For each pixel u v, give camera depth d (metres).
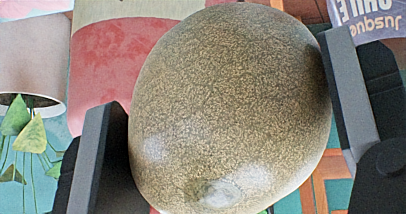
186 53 0.140
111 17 0.231
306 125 0.132
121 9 0.230
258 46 0.136
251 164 0.130
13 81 2.070
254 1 2.157
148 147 0.138
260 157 0.129
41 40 2.138
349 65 0.131
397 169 0.105
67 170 0.150
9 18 0.448
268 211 2.097
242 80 0.131
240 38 0.138
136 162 0.142
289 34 0.142
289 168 0.132
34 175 2.505
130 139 0.145
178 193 0.137
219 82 0.132
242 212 0.142
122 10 0.230
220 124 0.130
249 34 0.139
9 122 1.986
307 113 0.133
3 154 2.574
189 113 0.133
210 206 0.138
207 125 0.131
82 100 0.230
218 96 0.131
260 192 0.135
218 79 0.132
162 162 0.136
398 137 0.119
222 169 0.132
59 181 0.148
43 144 2.035
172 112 0.135
